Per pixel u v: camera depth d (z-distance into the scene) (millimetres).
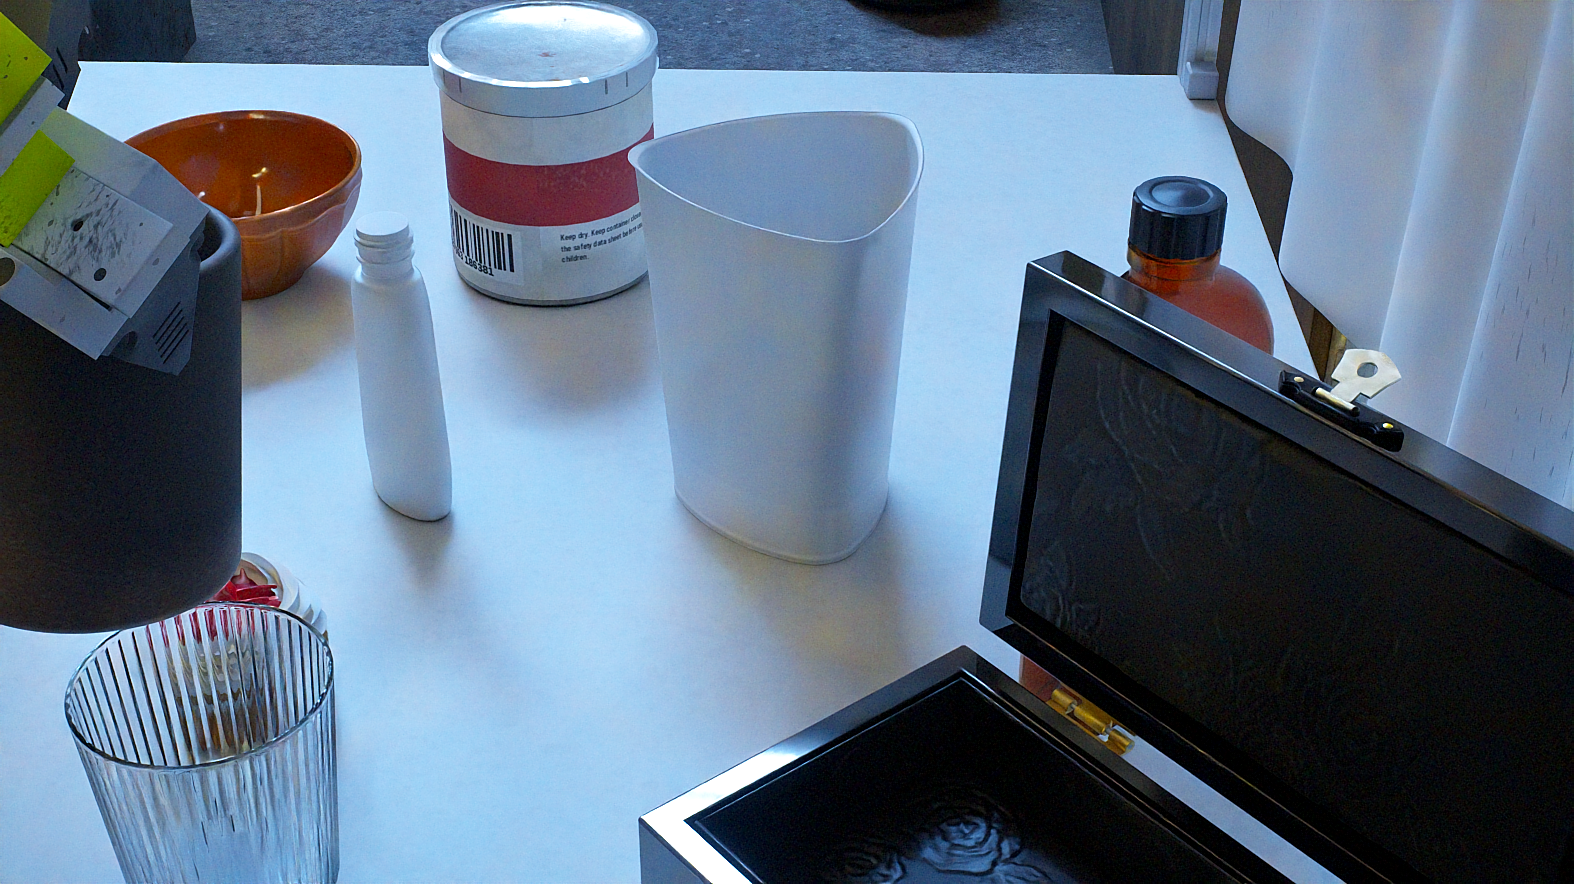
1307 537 567
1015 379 640
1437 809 558
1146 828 622
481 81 1007
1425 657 547
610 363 1029
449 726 805
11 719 807
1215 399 583
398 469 905
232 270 538
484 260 1068
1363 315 1034
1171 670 624
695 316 852
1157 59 2652
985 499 933
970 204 1174
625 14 1078
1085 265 621
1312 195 1062
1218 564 596
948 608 867
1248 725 605
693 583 881
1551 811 529
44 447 519
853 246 797
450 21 1069
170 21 3150
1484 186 850
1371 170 1000
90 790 774
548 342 1046
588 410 993
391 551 899
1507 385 798
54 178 439
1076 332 615
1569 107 732
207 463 547
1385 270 1007
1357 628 562
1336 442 548
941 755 683
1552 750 524
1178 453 596
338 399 1001
